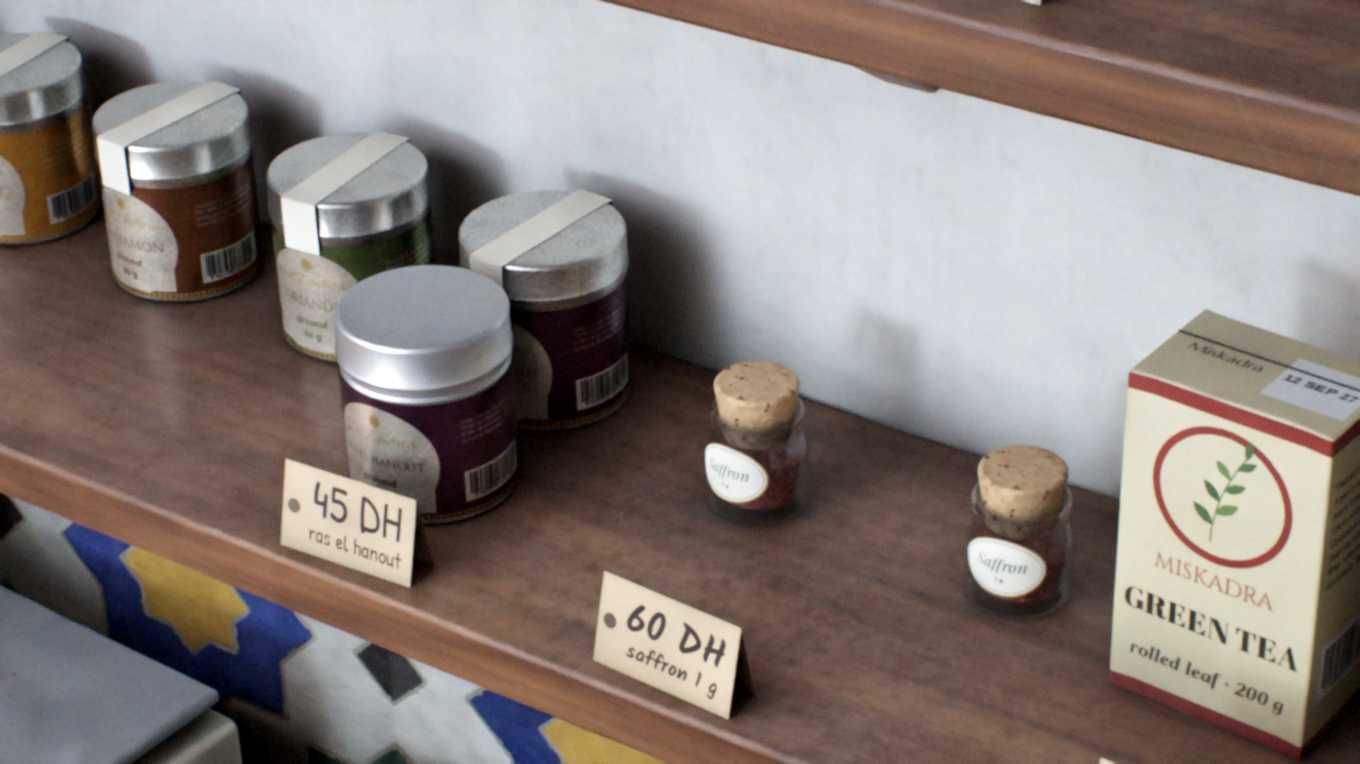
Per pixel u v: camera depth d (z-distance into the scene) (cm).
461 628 105.6
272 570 110.1
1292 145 77.4
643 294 121.3
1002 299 110.9
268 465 115.0
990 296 111.1
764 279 117.2
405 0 121.6
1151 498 97.1
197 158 122.8
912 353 114.5
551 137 120.3
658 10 87.6
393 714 142.6
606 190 119.9
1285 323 104.2
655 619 101.7
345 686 143.8
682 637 101.1
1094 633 104.3
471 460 110.1
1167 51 79.4
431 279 111.6
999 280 110.5
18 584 156.0
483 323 108.7
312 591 109.3
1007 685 101.9
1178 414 95.0
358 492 107.9
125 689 139.9
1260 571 95.5
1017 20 81.3
